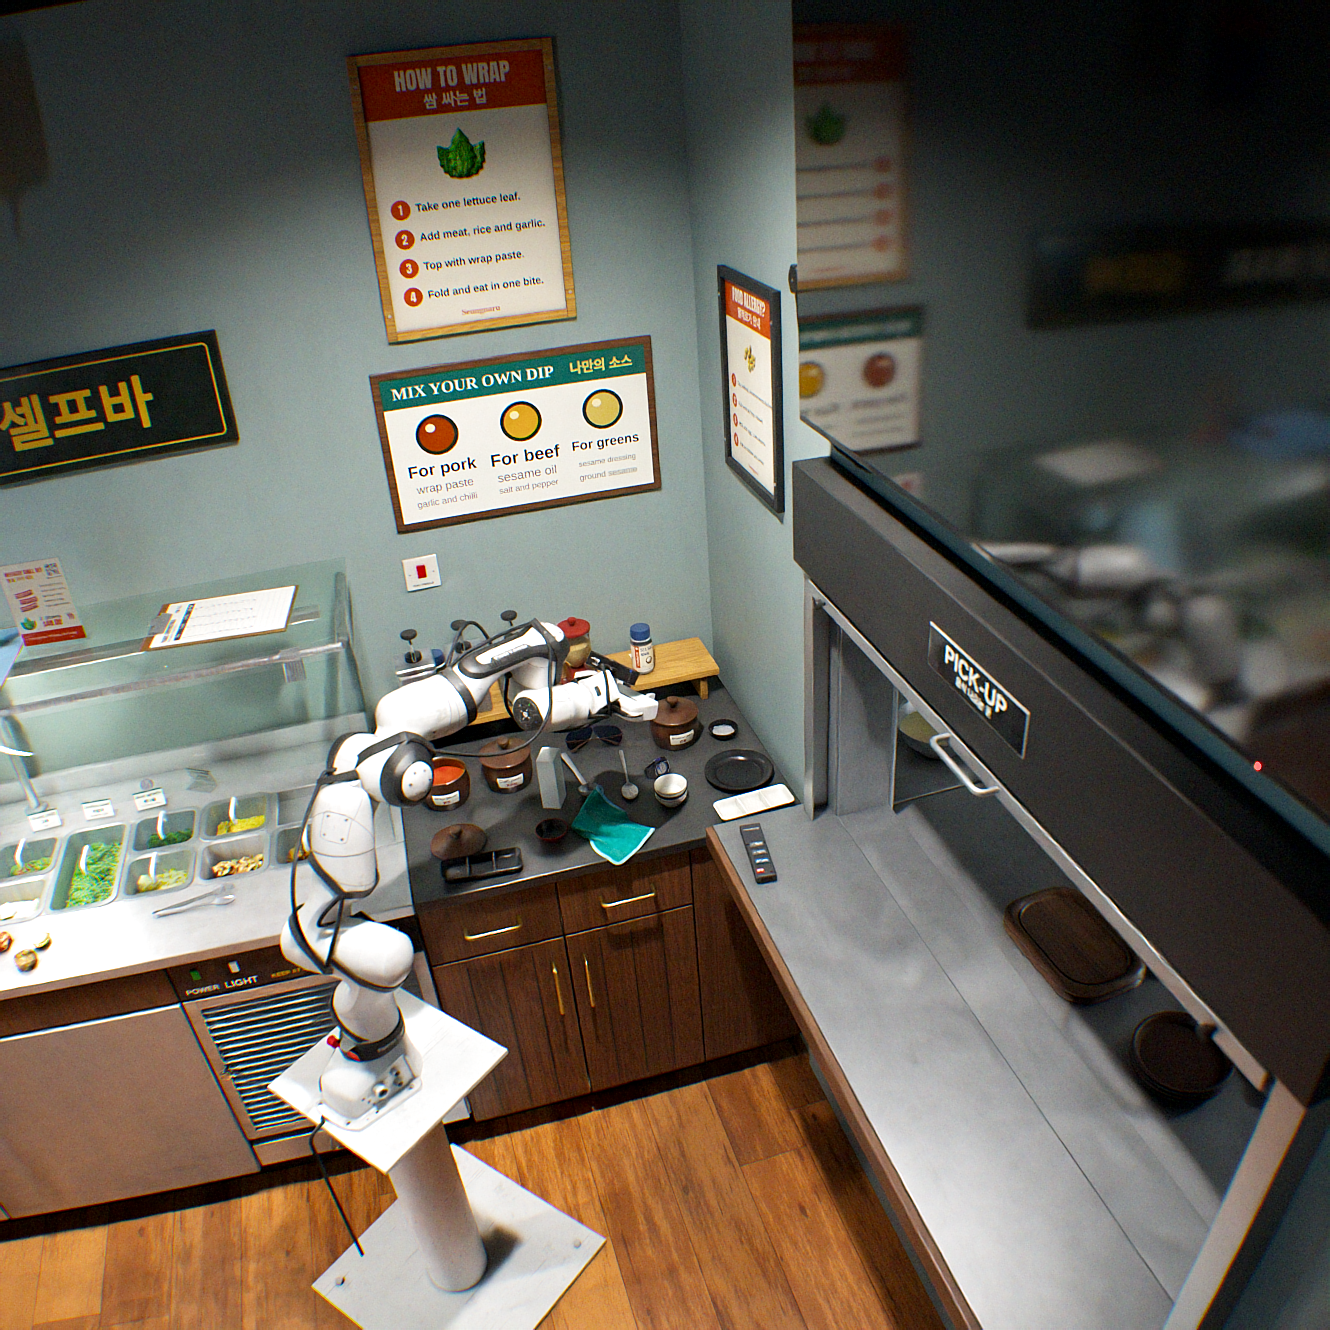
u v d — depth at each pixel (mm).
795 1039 2964
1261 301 823
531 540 2767
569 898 2392
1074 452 1120
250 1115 2432
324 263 2309
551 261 2451
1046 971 1932
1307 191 750
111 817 2561
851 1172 2579
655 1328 2249
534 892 2355
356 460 2535
